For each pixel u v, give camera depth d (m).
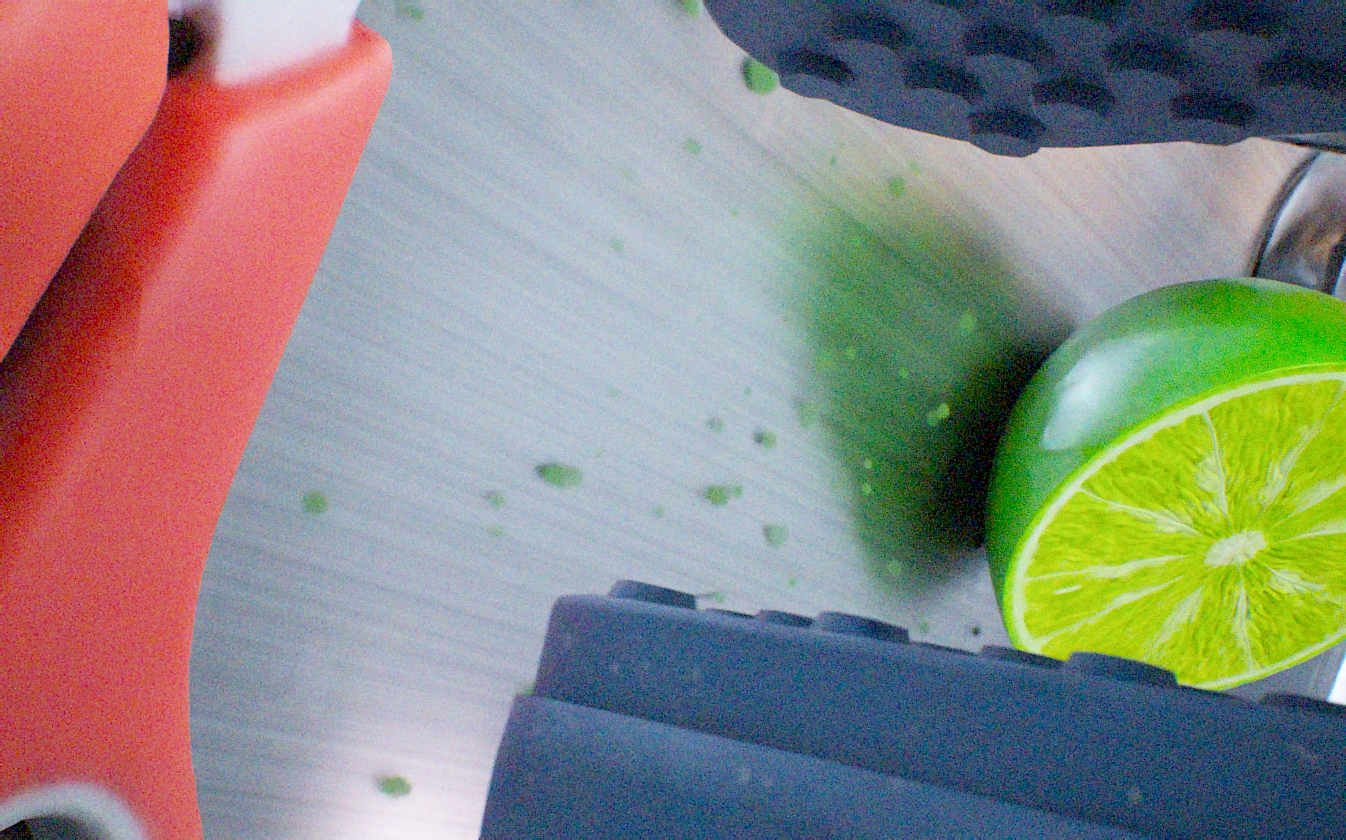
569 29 0.143
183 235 0.107
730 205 0.165
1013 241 0.207
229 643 0.133
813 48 0.071
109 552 0.109
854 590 0.201
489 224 0.142
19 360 0.106
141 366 0.107
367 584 0.143
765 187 0.168
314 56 0.113
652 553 0.170
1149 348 0.197
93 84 0.099
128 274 0.106
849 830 0.051
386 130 0.131
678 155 0.157
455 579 0.150
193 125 0.107
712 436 0.173
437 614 0.150
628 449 0.163
